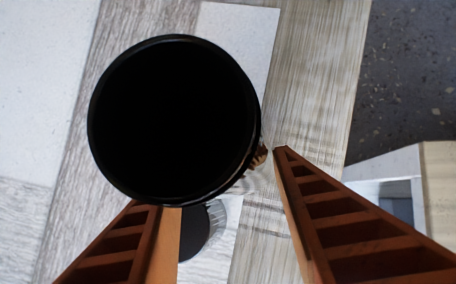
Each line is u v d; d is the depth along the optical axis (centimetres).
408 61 93.1
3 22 21.0
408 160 38.0
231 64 5.5
